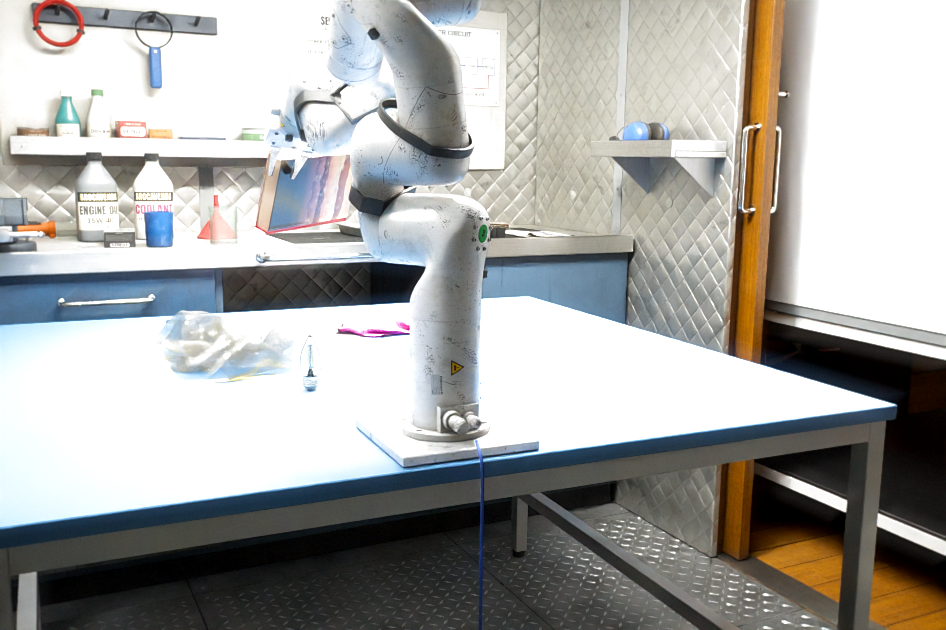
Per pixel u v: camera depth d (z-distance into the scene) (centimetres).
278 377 159.1
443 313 118.5
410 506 114.6
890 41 230.0
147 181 257.1
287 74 293.1
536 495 252.7
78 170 272.0
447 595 240.7
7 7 256.6
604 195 301.5
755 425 135.1
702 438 131.3
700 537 268.6
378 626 224.4
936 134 220.2
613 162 295.9
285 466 113.8
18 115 261.7
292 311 226.1
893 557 268.9
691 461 132.4
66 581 233.9
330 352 179.8
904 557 269.1
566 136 319.8
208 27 279.4
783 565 262.3
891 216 232.6
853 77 240.5
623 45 287.3
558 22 320.1
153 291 227.8
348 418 134.9
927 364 362.6
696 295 263.8
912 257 227.9
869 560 151.1
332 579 248.9
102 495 103.5
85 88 268.2
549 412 139.6
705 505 265.8
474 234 117.3
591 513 297.6
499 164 331.2
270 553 257.0
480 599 115.7
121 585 240.1
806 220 257.3
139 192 256.9
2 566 96.0
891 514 240.1
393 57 110.7
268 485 107.2
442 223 116.5
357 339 192.9
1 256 209.9
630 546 272.8
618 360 176.4
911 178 226.9
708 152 246.6
